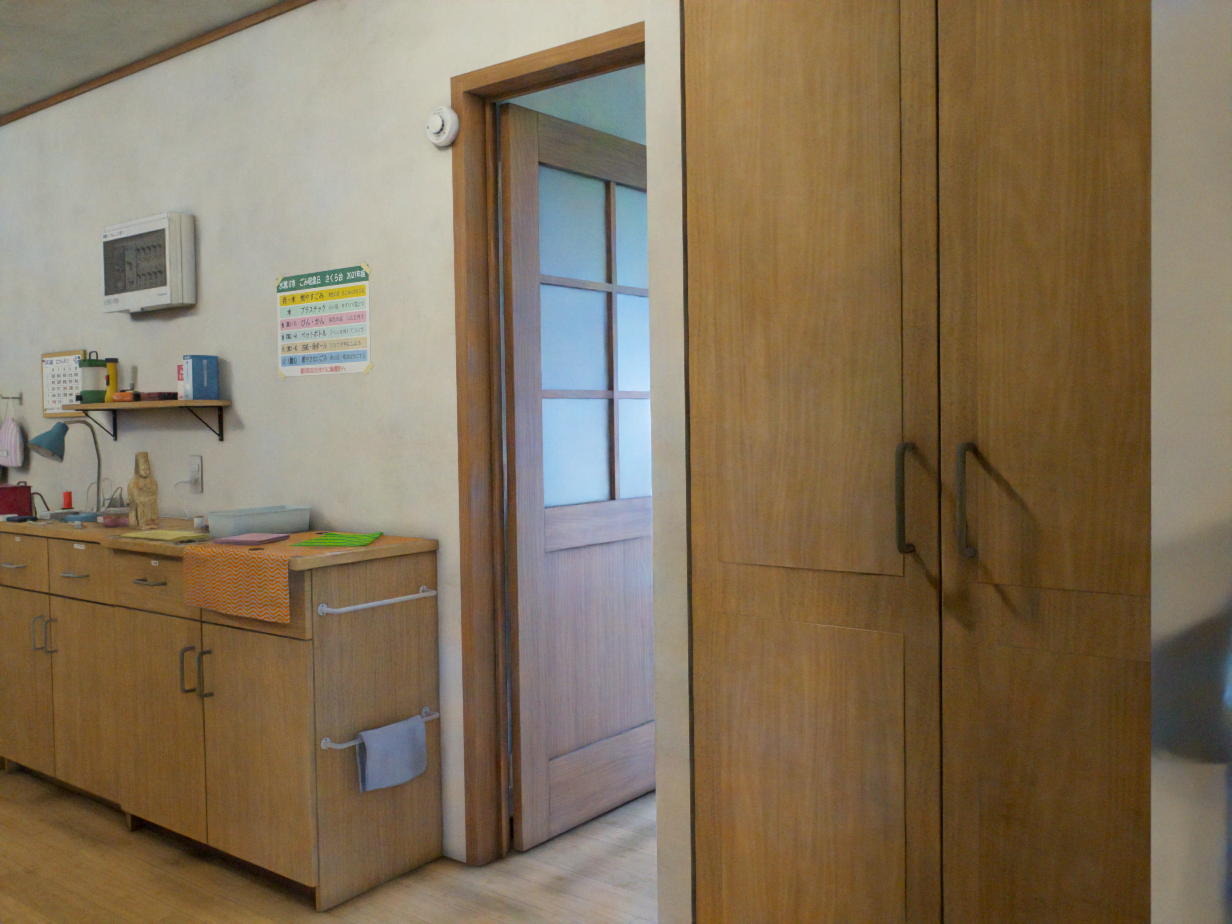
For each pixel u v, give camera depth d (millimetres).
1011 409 1450
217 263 3597
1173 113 272
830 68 1593
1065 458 1410
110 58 3799
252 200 3465
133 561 3131
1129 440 1362
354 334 3177
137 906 2731
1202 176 268
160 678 3062
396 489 3090
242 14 3409
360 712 2778
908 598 1549
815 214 1616
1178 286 272
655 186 1794
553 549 3110
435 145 2944
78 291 4177
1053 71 1402
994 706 1478
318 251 3269
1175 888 277
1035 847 1450
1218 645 270
